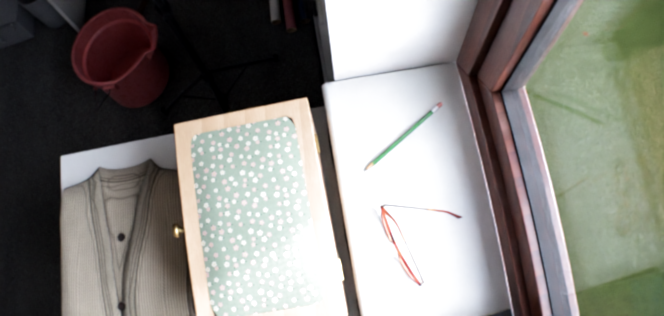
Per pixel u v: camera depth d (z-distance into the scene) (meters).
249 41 2.056
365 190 0.841
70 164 0.997
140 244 0.901
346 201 0.838
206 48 2.060
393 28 0.752
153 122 1.985
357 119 0.875
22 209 1.918
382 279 0.800
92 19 1.790
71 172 0.992
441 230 0.816
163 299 0.862
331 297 0.728
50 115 2.026
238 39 2.062
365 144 0.862
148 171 0.970
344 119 0.876
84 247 0.911
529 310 0.722
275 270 0.737
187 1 2.132
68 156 1.002
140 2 2.149
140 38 1.987
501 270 0.792
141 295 0.865
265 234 0.751
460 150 0.850
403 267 0.801
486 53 0.755
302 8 2.039
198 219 0.770
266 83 2.000
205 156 0.793
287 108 0.811
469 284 0.789
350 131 0.869
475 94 0.820
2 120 2.038
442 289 0.790
